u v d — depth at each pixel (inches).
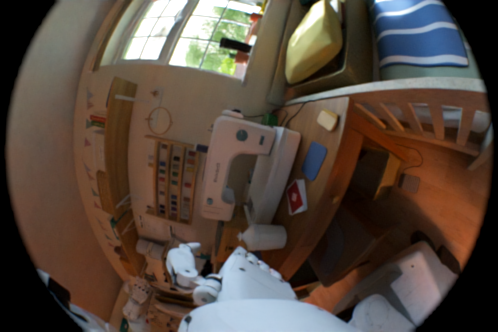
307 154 14.75
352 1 9.23
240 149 16.94
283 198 17.72
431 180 10.22
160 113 26.86
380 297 4.56
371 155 25.22
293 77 21.98
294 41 19.16
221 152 16.61
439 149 8.95
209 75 27.11
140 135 26.84
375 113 14.81
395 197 18.64
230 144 16.60
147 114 26.22
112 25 15.53
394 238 14.86
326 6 11.02
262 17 25.22
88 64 16.98
